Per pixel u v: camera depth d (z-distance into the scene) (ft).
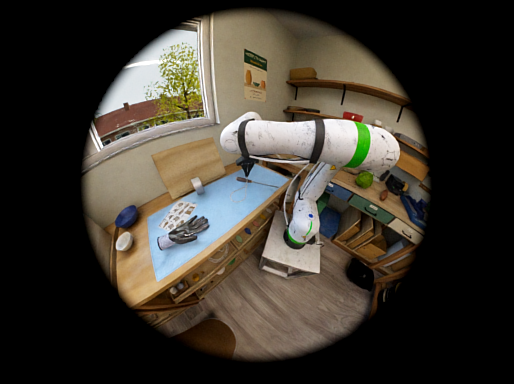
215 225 1.436
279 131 0.738
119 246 0.783
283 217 2.259
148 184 1.606
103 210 0.916
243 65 1.787
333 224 3.670
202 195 1.946
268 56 2.002
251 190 2.108
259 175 2.586
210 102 1.960
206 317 1.686
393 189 1.884
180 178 1.865
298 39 2.053
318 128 0.609
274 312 1.940
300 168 3.168
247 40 1.390
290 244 1.678
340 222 3.861
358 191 2.029
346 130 0.535
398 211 1.379
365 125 0.504
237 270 2.964
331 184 2.538
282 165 3.650
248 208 1.724
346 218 3.451
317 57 2.195
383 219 1.672
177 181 1.828
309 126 0.656
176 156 1.771
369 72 1.402
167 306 0.923
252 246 3.294
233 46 1.343
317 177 1.456
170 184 1.736
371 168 0.582
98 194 0.802
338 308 1.686
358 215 2.601
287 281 2.672
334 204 4.671
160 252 0.995
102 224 0.904
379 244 2.411
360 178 2.076
